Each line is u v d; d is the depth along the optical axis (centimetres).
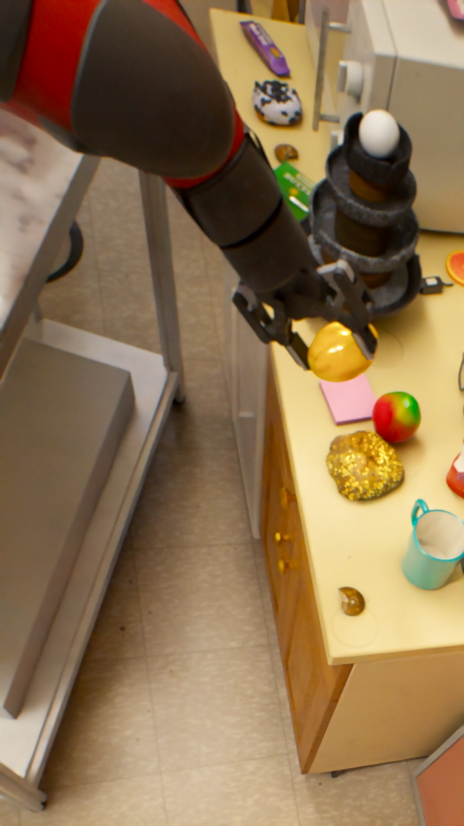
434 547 108.4
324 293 70.7
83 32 40.7
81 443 166.3
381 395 108.1
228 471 202.5
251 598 193.8
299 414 108.9
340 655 99.9
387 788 189.7
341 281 68.3
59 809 166.0
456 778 151.6
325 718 129.6
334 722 132.9
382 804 188.1
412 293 113.6
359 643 101.1
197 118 46.5
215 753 179.6
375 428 108.7
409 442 113.2
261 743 183.6
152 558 189.1
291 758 184.7
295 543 130.9
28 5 38.7
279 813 179.9
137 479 179.5
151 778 173.6
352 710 127.7
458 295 124.9
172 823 172.1
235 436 206.2
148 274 213.1
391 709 132.9
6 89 41.4
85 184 111.9
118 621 181.9
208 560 193.3
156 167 48.3
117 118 44.1
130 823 169.5
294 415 108.6
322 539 104.1
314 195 103.0
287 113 122.2
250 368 148.9
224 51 125.4
